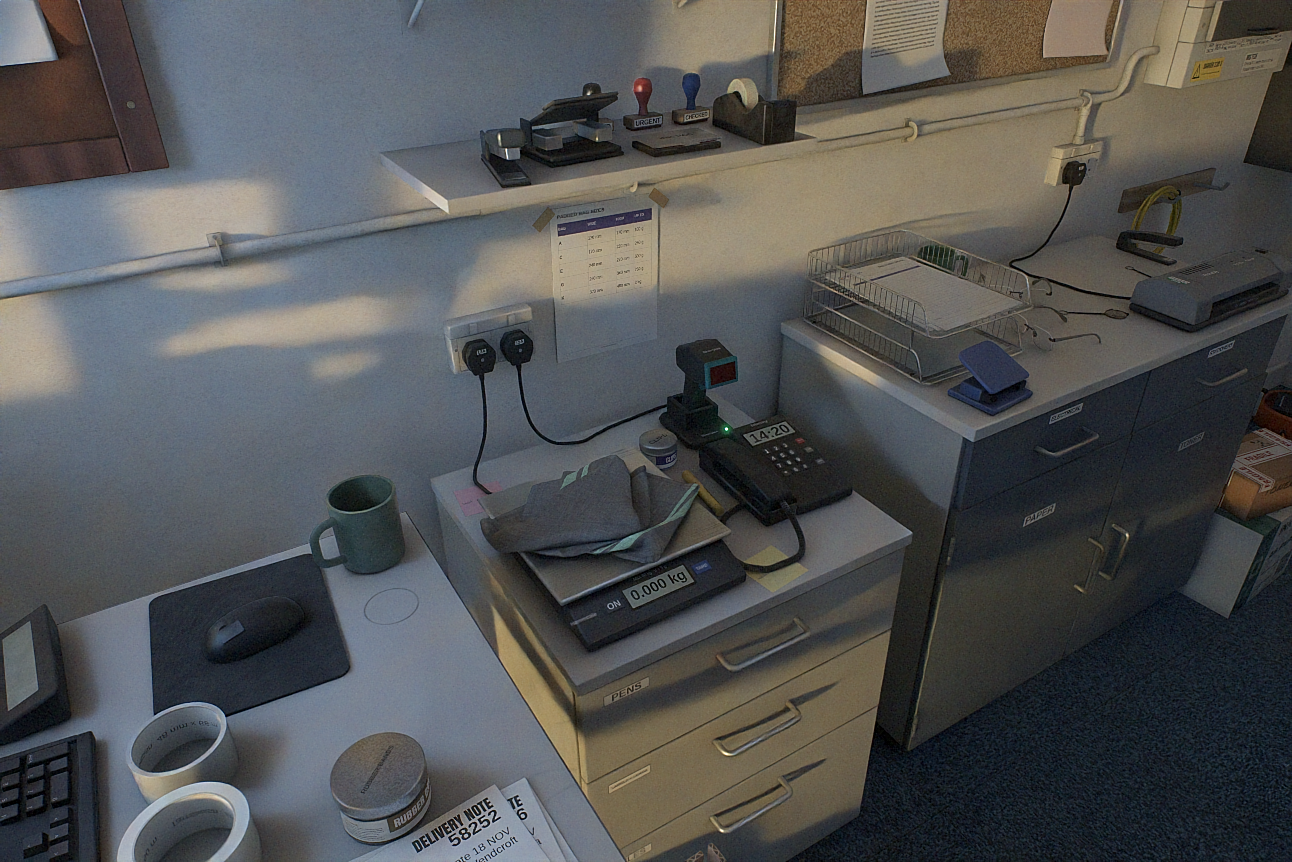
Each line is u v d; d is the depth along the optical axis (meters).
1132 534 1.990
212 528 1.393
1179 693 2.079
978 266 2.081
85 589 1.330
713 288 1.716
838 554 1.337
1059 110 2.025
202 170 1.169
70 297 1.153
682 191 1.581
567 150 1.222
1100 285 1.975
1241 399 1.981
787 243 1.766
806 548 1.350
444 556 1.657
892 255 1.943
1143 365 1.655
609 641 1.171
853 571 1.347
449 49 1.266
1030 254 2.147
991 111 1.909
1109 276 2.021
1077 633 2.073
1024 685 2.104
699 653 1.232
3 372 1.150
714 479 1.496
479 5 1.262
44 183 1.069
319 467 1.444
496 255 1.445
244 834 0.738
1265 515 2.221
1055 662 2.079
